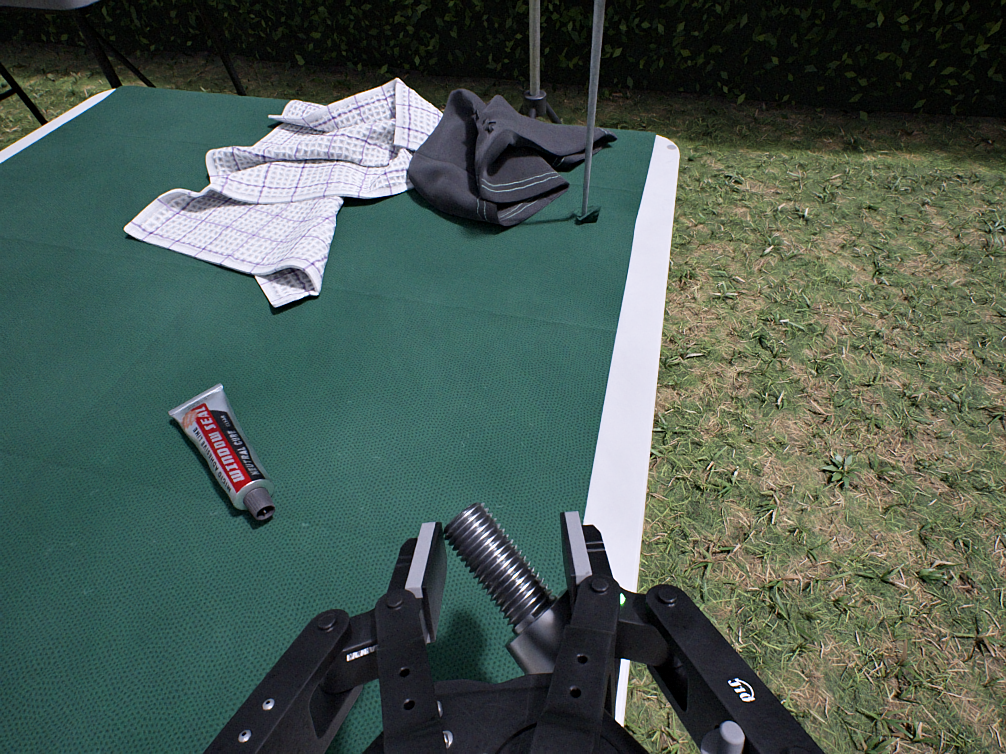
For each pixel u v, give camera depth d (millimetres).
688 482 1124
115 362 391
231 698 252
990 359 1312
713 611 961
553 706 113
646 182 525
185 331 409
